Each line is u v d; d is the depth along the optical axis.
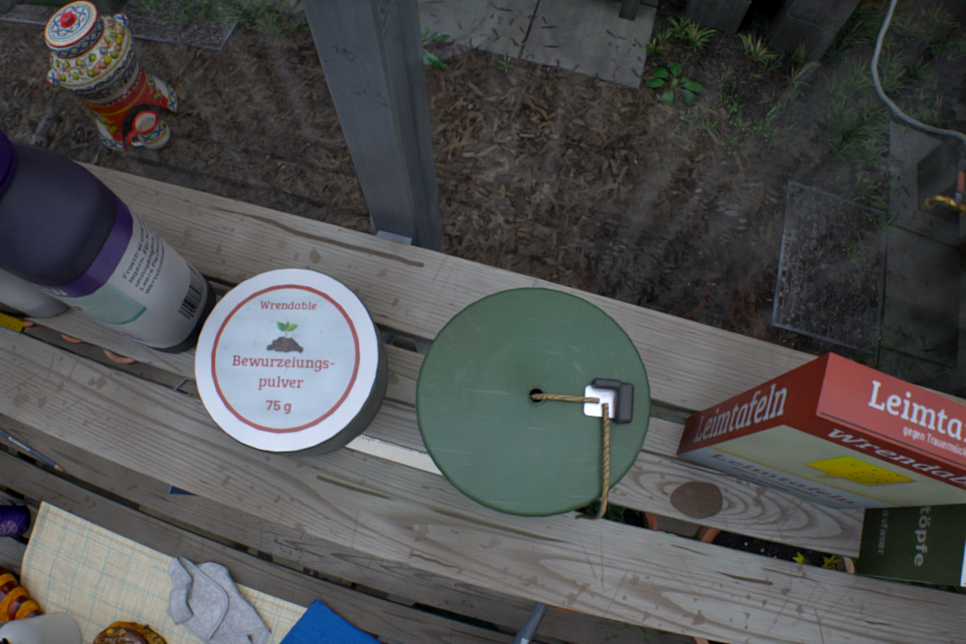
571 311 0.289
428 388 0.278
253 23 2.113
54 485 0.887
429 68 2.058
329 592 0.861
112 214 0.266
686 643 0.848
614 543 0.362
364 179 0.366
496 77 2.054
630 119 2.019
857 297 1.860
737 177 1.966
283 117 1.993
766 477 0.345
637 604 0.351
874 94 2.096
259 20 2.074
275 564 0.870
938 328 1.837
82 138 1.967
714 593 0.353
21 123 1.988
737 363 0.394
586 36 2.112
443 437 0.271
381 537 0.360
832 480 0.297
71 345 0.954
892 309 1.851
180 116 1.995
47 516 0.872
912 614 0.348
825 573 0.357
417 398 0.278
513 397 0.272
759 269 1.878
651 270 1.866
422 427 0.274
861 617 0.348
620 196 1.936
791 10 1.939
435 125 1.993
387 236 0.431
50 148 1.959
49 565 0.844
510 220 1.903
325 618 0.842
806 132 2.001
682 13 2.164
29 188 0.232
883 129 1.981
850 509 0.368
